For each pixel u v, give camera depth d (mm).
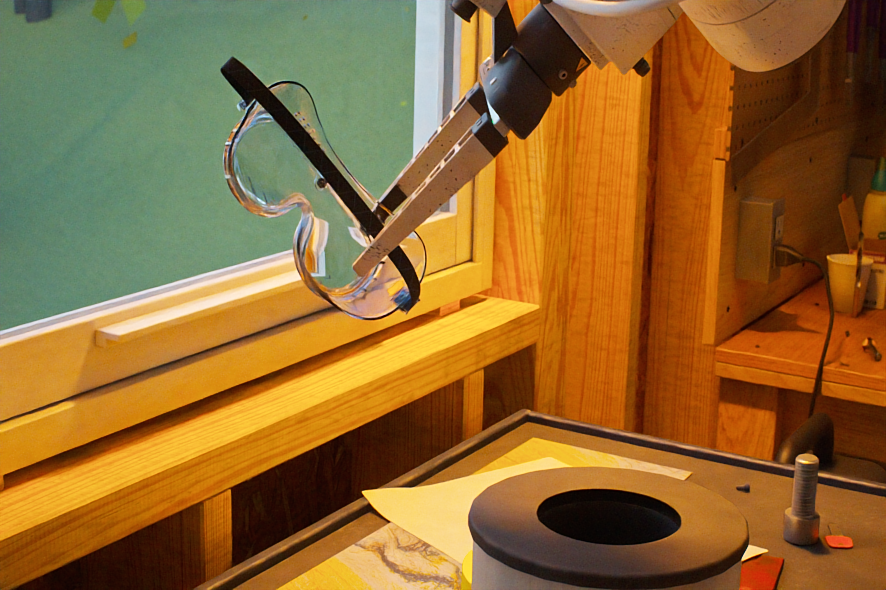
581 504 854
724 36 810
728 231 2012
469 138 862
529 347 1572
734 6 783
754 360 1987
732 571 783
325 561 1113
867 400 1911
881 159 2399
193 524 1096
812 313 2224
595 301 1799
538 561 749
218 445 1098
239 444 1120
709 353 2168
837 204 2517
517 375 1585
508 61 889
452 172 871
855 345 2046
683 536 786
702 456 1371
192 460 1072
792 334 2096
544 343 1577
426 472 1299
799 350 2012
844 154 2521
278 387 1240
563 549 765
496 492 843
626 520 854
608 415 1814
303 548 1141
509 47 900
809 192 2350
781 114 2147
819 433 1648
